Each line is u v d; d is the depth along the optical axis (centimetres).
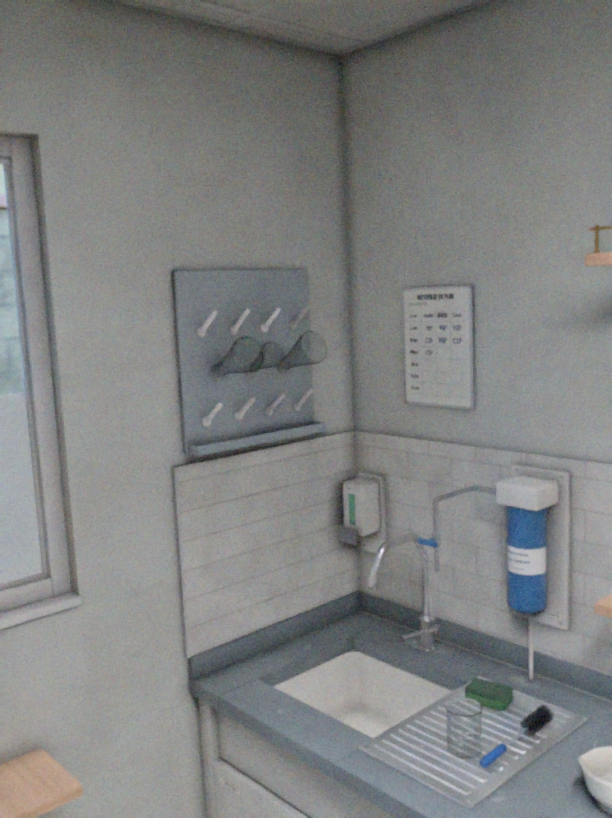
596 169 170.2
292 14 186.6
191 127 189.1
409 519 221.6
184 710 201.6
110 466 181.9
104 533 182.3
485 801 148.1
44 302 171.9
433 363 208.4
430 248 205.5
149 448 188.5
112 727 187.8
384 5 183.3
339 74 219.7
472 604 209.0
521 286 187.3
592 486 179.2
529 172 181.9
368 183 218.3
